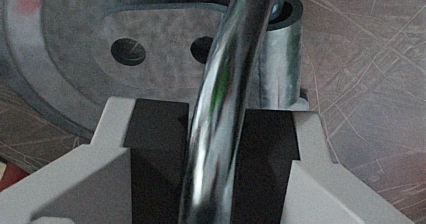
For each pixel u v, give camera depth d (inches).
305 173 3.02
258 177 3.23
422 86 5.52
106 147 3.10
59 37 5.11
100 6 4.83
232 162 2.92
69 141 6.38
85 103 5.72
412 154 6.30
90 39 5.11
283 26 4.32
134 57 5.29
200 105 3.00
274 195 3.31
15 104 5.96
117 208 3.22
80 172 2.85
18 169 16.51
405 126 5.96
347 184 2.94
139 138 3.21
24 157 6.64
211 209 2.85
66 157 2.97
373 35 5.07
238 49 3.14
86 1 4.80
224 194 2.88
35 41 5.13
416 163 6.42
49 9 4.88
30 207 2.56
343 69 5.39
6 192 2.65
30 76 5.37
